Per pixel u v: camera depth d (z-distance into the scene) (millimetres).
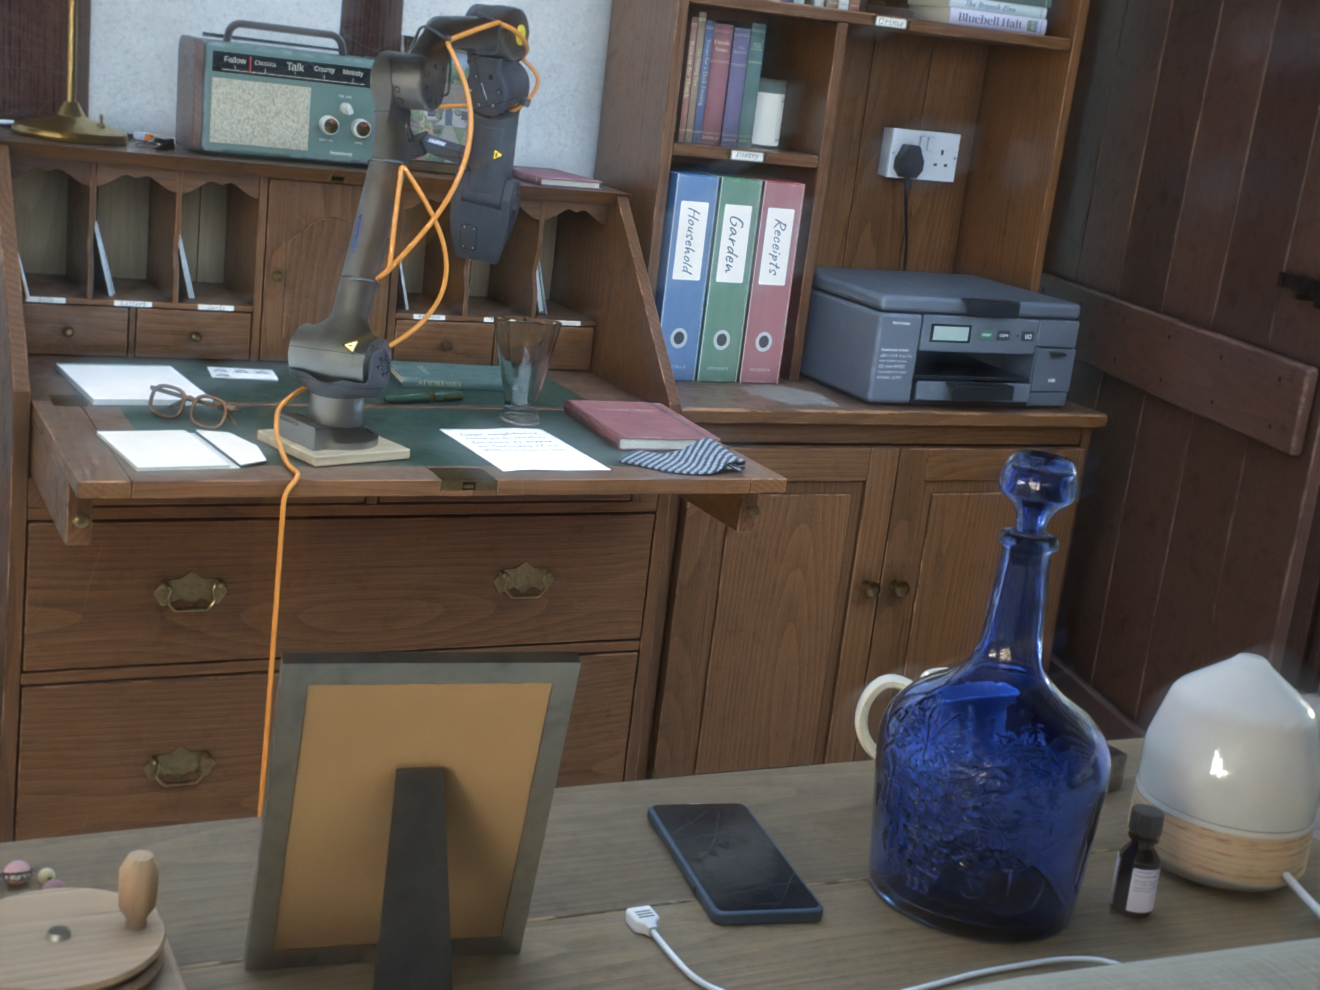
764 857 1150
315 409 2143
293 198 2601
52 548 2295
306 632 2477
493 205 2436
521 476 2165
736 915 1074
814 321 3025
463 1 2863
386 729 910
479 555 2562
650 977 1006
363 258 2138
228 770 2483
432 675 899
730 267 2882
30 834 2385
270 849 928
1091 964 1086
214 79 2533
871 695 1248
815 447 2821
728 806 1220
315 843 935
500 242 2456
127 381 2376
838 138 3202
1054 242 3415
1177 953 1114
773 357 2960
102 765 2402
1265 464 2666
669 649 2800
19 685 2326
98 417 2202
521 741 938
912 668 3030
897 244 3318
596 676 2704
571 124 2998
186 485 1973
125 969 871
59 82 2632
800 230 2982
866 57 3183
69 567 2311
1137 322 3028
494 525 2559
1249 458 2708
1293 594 2606
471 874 976
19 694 2330
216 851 1094
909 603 2996
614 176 2950
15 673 2318
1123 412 3102
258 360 2655
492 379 2643
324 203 2623
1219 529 2778
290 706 885
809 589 2891
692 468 2293
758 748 2932
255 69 2556
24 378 2236
